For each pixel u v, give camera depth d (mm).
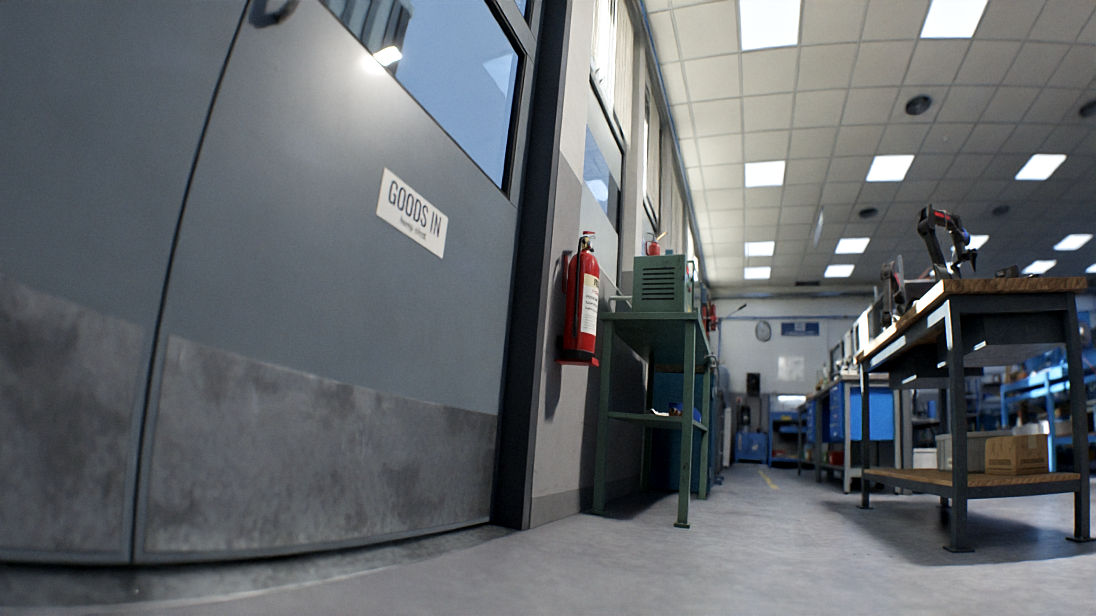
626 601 967
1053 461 2845
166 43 568
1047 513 1577
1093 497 1736
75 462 430
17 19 327
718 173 5736
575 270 1871
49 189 403
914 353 2161
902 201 5435
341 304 988
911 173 4822
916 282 3476
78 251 450
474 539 1337
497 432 1651
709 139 5110
